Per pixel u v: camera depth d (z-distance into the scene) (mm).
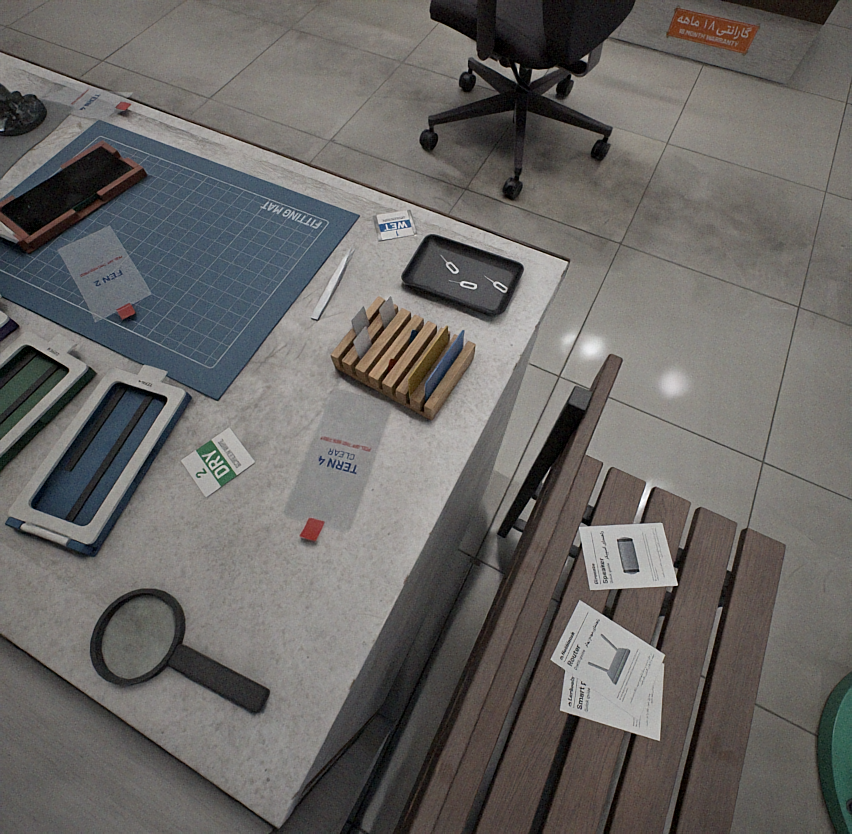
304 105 2165
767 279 1733
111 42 2378
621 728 770
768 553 887
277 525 485
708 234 1826
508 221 1857
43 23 2452
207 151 728
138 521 487
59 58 2321
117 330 584
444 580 1292
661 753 756
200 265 628
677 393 1534
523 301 606
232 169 706
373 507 493
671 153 2025
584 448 627
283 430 530
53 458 497
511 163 1997
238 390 552
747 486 1403
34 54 2336
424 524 486
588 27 1501
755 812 1080
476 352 573
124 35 2405
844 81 2239
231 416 537
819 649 1220
